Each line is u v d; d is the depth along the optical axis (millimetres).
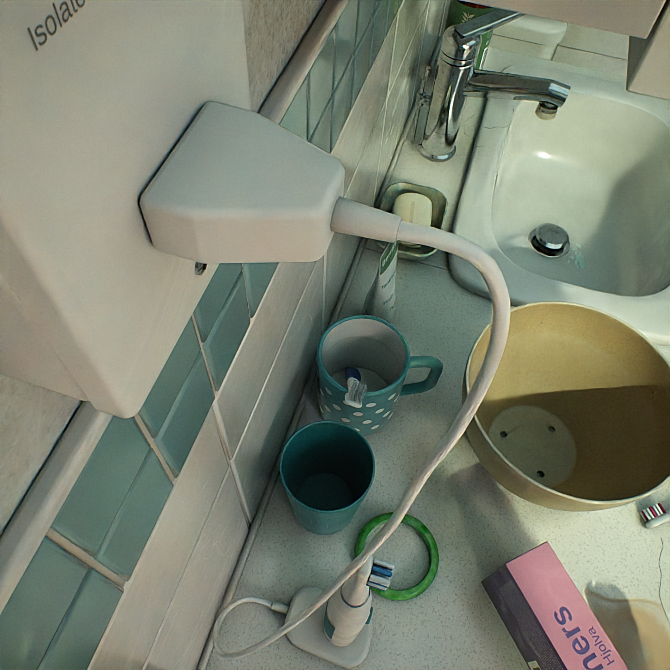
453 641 485
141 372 141
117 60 98
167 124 120
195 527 347
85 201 101
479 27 662
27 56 79
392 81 606
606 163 929
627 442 533
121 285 120
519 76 690
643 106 858
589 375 566
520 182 939
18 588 176
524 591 437
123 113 104
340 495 541
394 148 782
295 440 475
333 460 529
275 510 535
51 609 200
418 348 634
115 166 107
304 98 321
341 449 508
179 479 294
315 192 118
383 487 551
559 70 895
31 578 182
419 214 698
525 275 678
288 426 573
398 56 598
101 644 254
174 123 123
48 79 84
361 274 685
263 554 514
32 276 96
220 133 126
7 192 83
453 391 608
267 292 359
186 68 122
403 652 479
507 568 446
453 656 479
